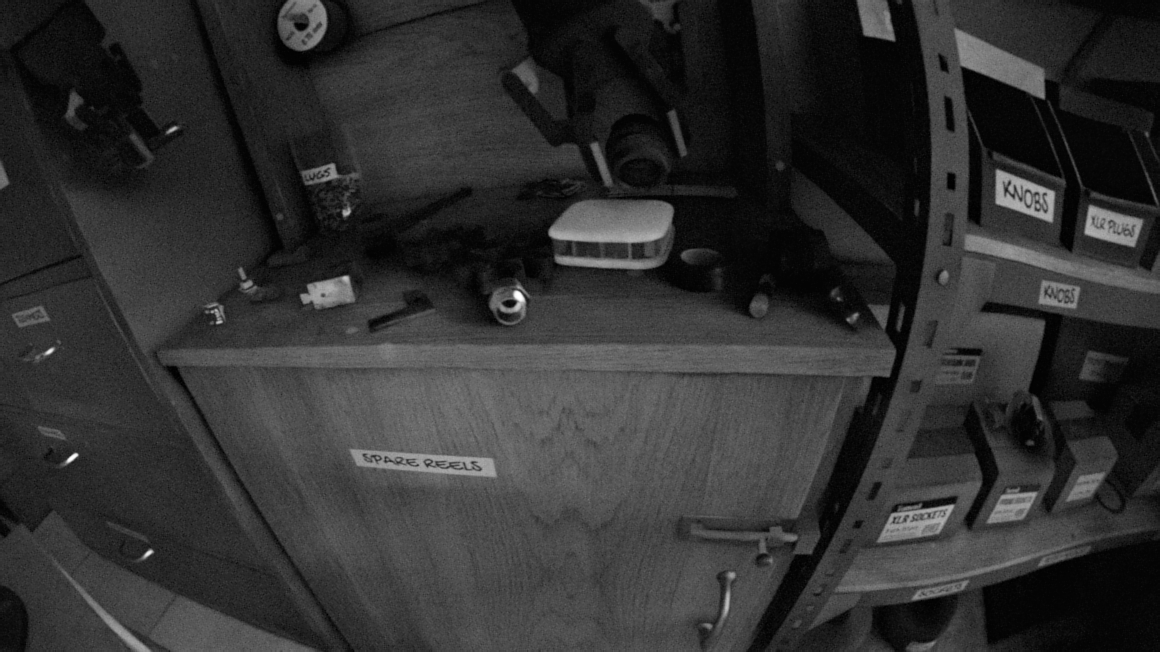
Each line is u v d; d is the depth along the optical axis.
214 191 0.660
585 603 0.537
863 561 0.372
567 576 0.518
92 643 0.386
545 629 0.608
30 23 0.268
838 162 0.320
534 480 0.449
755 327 0.292
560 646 0.623
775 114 0.379
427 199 0.777
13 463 1.645
